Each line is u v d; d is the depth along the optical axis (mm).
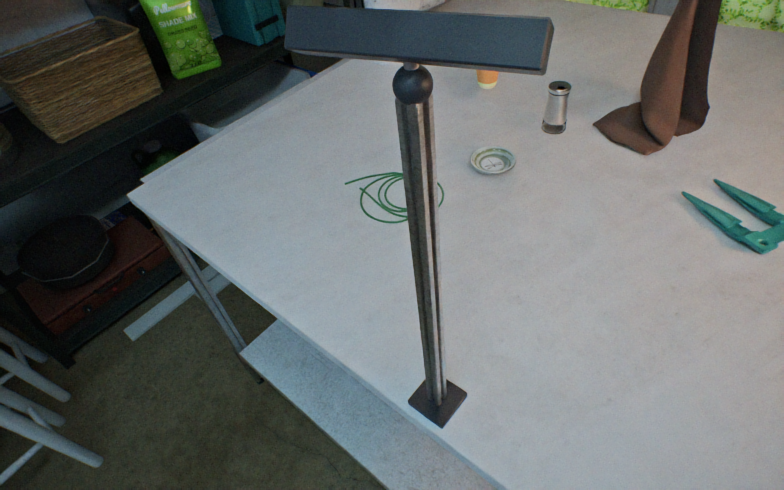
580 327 707
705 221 829
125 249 1972
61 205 2210
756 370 632
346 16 291
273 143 1158
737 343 662
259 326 1884
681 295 727
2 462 1594
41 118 1631
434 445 1263
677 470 557
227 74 1857
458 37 268
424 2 1356
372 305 778
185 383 1735
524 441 599
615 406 618
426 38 275
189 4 1679
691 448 572
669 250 792
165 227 996
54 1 1884
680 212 851
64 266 1710
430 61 278
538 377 658
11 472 1326
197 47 1767
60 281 1747
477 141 1072
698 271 755
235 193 1032
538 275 785
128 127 1646
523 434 605
